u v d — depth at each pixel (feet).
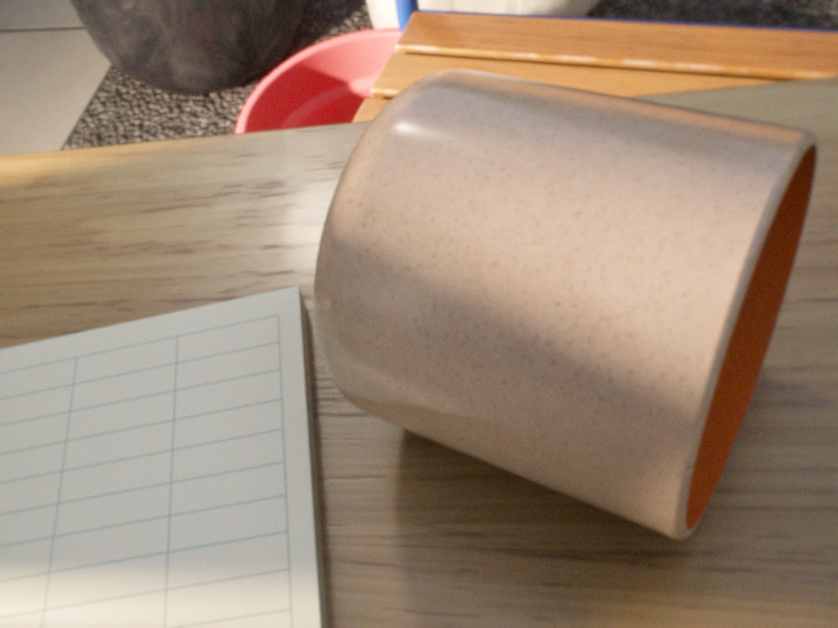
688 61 2.286
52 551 0.737
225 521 0.715
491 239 0.535
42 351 0.875
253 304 0.845
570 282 0.510
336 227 0.589
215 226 0.962
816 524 0.631
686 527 0.557
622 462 0.519
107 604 0.696
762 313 0.689
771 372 0.708
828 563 0.614
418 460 0.737
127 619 0.685
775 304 0.684
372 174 0.581
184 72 4.921
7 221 1.053
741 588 0.618
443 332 0.554
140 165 1.056
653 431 0.497
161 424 0.787
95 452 0.786
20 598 0.718
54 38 6.031
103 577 0.711
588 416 0.517
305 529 0.694
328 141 1.000
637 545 0.653
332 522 0.722
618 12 4.791
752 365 0.691
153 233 0.979
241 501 0.722
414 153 0.575
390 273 0.567
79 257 0.985
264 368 0.797
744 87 0.898
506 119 0.570
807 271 0.755
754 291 0.690
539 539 0.673
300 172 0.981
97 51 5.804
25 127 5.485
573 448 0.535
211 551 0.702
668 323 0.483
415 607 0.665
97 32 4.857
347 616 0.673
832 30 2.300
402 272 0.562
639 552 0.649
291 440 0.745
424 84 0.617
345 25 5.317
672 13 4.682
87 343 0.867
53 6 6.292
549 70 2.392
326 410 0.787
